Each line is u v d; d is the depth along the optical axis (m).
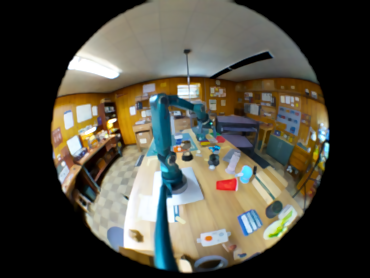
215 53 1.020
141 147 2.431
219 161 0.616
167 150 0.320
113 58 0.524
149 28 0.291
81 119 0.818
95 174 0.897
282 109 1.223
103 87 1.291
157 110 0.262
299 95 0.556
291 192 0.422
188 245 0.109
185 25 0.356
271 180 0.255
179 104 0.336
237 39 0.487
